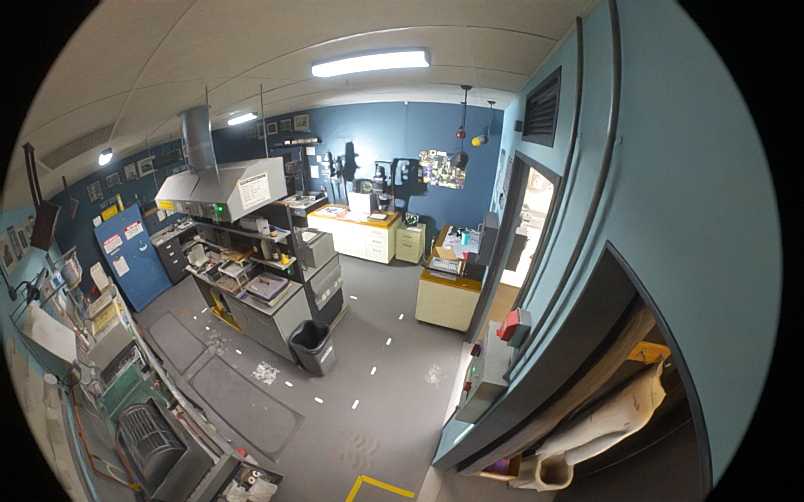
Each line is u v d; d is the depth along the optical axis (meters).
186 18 0.187
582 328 0.382
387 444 1.642
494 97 1.746
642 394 0.495
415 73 1.240
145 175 2.482
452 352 2.480
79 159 0.597
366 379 2.202
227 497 0.665
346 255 4.164
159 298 2.937
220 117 2.159
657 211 0.160
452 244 3.026
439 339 2.642
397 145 3.348
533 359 0.515
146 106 0.633
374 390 2.099
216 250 2.552
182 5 0.135
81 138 0.360
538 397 0.546
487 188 3.196
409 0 0.349
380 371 2.286
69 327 0.735
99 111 0.310
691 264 0.100
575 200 0.441
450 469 1.425
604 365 0.376
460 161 1.795
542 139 0.740
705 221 0.077
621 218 0.249
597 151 0.321
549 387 0.508
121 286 2.192
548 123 0.750
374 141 3.436
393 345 2.574
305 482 1.291
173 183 1.614
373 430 1.752
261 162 1.333
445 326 2.676
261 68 0.820
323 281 2.388
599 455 1.072
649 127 0.148
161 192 1.673
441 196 3.551
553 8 0.222
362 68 0.911
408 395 2.056
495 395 0.666
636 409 0.491
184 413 0.978
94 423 0.414
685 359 0.085
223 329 2.593
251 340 2.505
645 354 0.531
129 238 2.252
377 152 3.526
